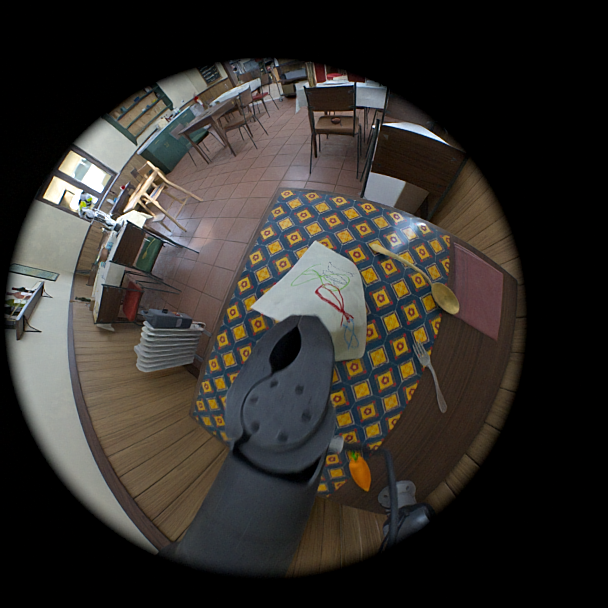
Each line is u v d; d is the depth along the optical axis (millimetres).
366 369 240
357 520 245
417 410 188
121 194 1606
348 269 235
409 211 691
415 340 208
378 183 637
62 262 1422
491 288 126
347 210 271
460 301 168
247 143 1494
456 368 163
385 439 204
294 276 274
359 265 259
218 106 821
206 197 1570
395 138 190
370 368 237
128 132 1065
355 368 248
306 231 303
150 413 613
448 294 175
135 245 826
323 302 183
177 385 970
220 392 345
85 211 560
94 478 168
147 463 357
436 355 187
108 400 504
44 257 1030
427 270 203
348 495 202
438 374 180
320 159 1058
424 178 241
